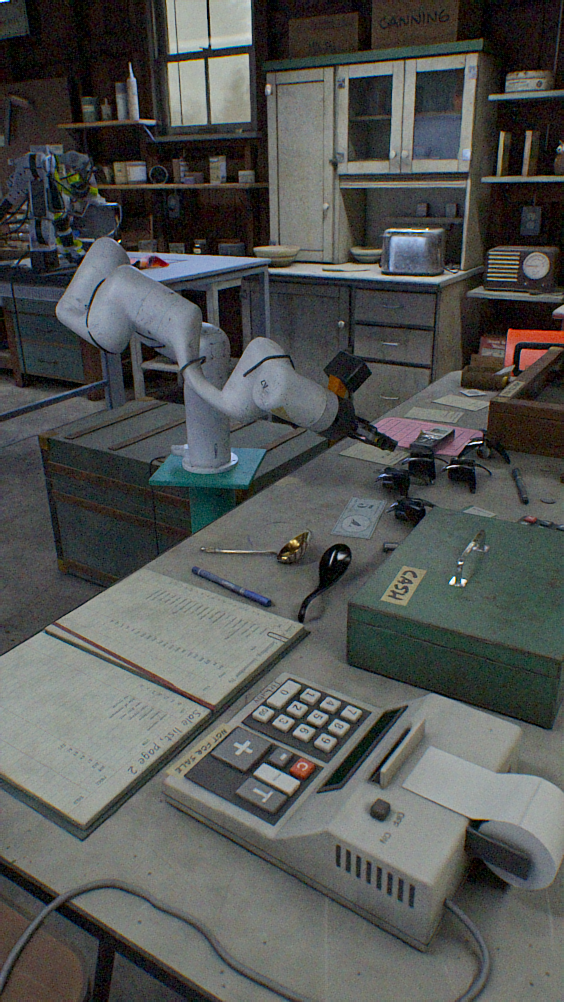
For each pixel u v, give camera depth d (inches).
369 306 133.73
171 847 26.17
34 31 185.51
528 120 130.57
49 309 176.64
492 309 147.62
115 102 179.95
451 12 121.04
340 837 22.77
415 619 32.61
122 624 38.07
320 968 22.12
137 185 170.97
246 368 47.63
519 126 135.54
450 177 130.21
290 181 145.67
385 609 33.38
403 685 34.09
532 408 59.53
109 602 40.04
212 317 158.26
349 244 149.04
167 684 33.54
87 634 37.30
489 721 27.29
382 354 135.64
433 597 34.23
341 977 21.86
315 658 36.09
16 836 26.74
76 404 178.81
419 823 23.12
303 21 134.35
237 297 178.61
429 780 24.67
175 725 31.23
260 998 21.35
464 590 34.74
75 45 176.14
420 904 21.67
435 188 143.19
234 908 23.97
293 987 21.62
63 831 26.90
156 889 24.65
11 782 28.75
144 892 24.30
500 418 61.17
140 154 181.61
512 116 131.57
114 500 91.61
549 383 77.60
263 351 47.09
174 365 173.55
